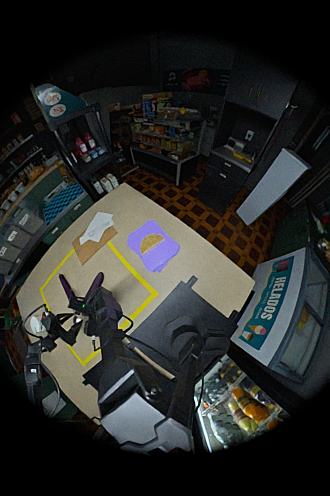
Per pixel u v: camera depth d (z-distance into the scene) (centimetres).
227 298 47.4
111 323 16.7
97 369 28.3
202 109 168.1
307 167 49.5
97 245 56.8
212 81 95.6
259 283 103.2
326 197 85.9
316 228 68.1
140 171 217.8
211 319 40.7
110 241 58.4
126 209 67.2
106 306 21.1
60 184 77.8
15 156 71.2
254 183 185.0
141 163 214.5
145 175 210.9
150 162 192.2
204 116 180.6
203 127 119.8
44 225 64.1
